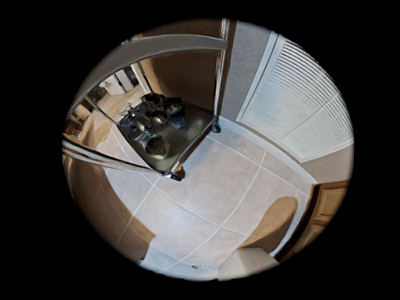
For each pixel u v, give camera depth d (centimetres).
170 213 35.9
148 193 39.6
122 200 34.5
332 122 9.9
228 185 43.9
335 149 12.8
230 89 31.3
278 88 18.6
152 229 29.5
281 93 19.5
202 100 47.0
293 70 10.2
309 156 28.6
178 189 42.1
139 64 23.4
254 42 8.2
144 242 22.9
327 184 24.0
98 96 100.0
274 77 15.9
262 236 28.5
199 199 40.4
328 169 21.0
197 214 36.8
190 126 40.7
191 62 24.5
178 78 37.1
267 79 18.0
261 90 23.1
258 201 39.7
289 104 20.3
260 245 24.7
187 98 51.5
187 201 39.7
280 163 49.3
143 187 40.5
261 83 20.6
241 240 28.7
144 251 18.0
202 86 36.8
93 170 38.4
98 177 37.1
